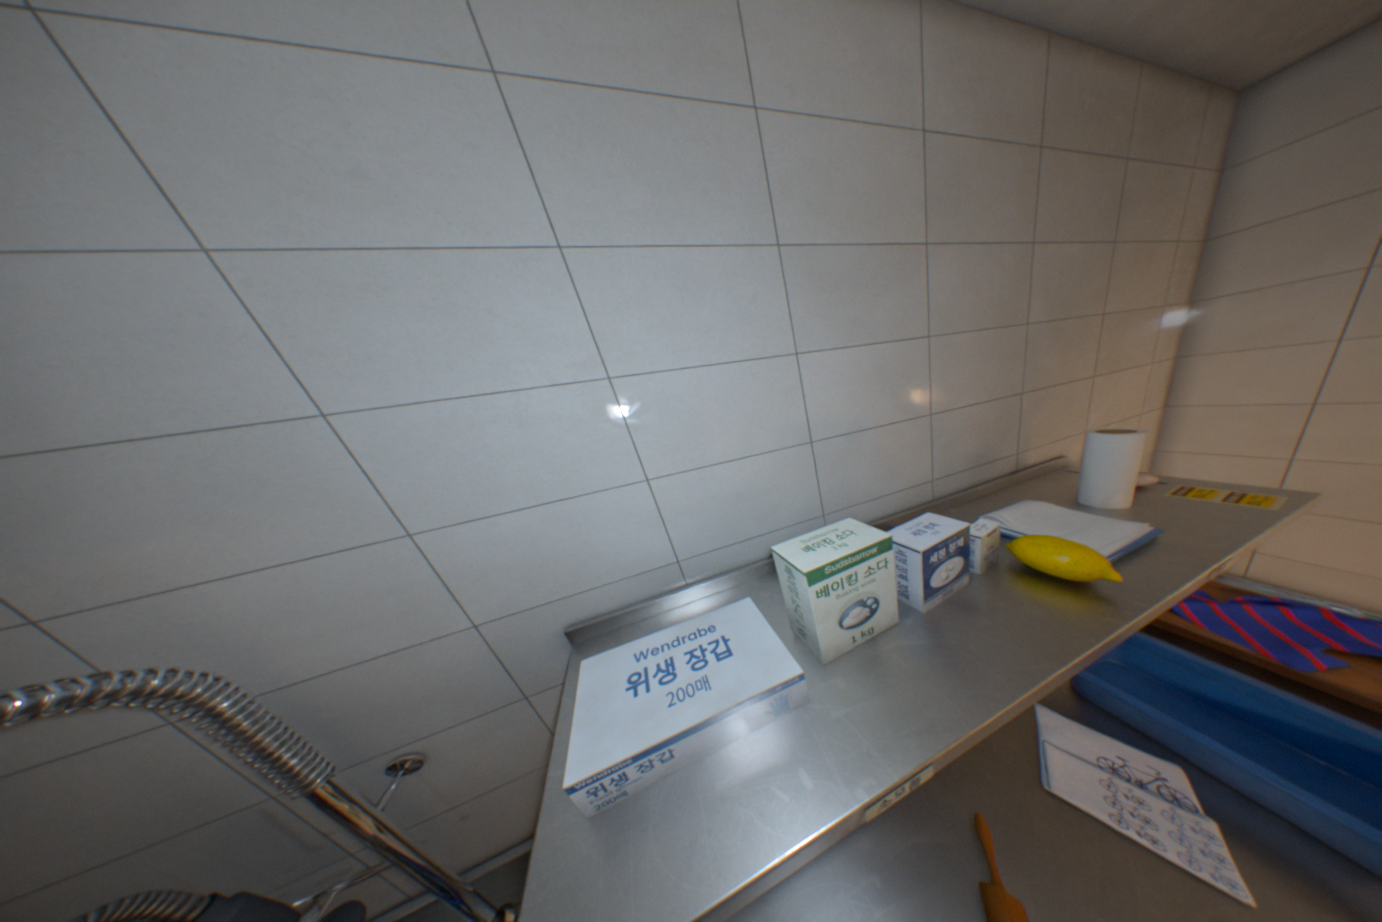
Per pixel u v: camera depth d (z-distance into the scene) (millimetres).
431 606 362
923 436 574
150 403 254
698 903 186
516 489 362
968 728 251
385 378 300
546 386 348
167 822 326
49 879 304
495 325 319
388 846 339
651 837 218
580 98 299
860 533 339
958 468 631
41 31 202
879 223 439
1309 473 724
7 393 230
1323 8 494
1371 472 663
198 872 346
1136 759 532
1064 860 445
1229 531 429
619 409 380
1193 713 584
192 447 268
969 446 626
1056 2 421
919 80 409
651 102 318
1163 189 640
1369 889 385
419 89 263
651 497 421
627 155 322
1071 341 657
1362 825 380
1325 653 627
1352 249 607
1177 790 489
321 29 239
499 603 387
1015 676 285
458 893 388
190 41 221
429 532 343
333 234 266
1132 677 662
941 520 401
